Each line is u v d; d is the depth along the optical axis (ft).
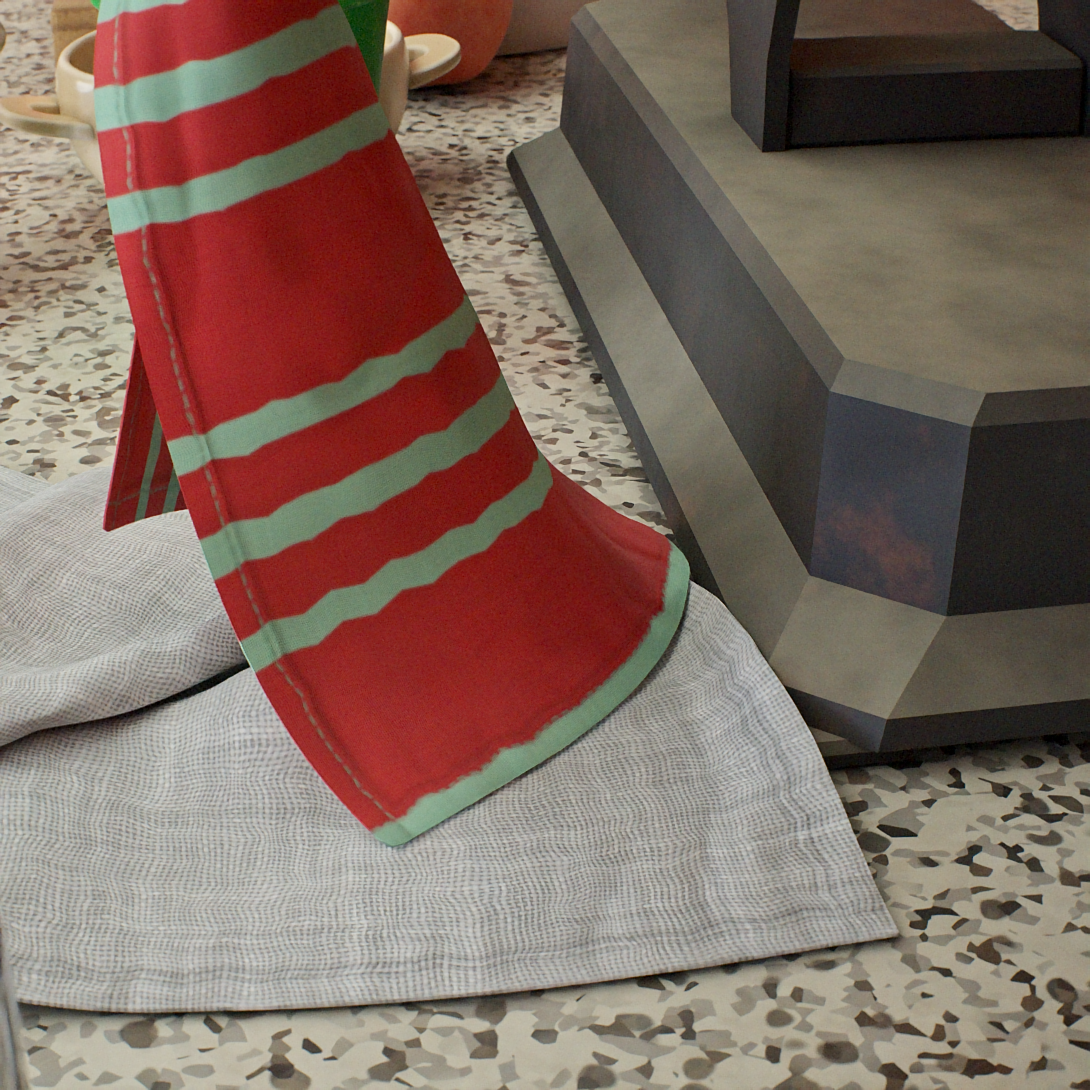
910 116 1.870
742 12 1.890
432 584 1.412
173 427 1.321
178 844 1.338
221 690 1.428
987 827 1.351
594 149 2.255
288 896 1.294
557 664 1.458
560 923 1.264
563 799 1.380
